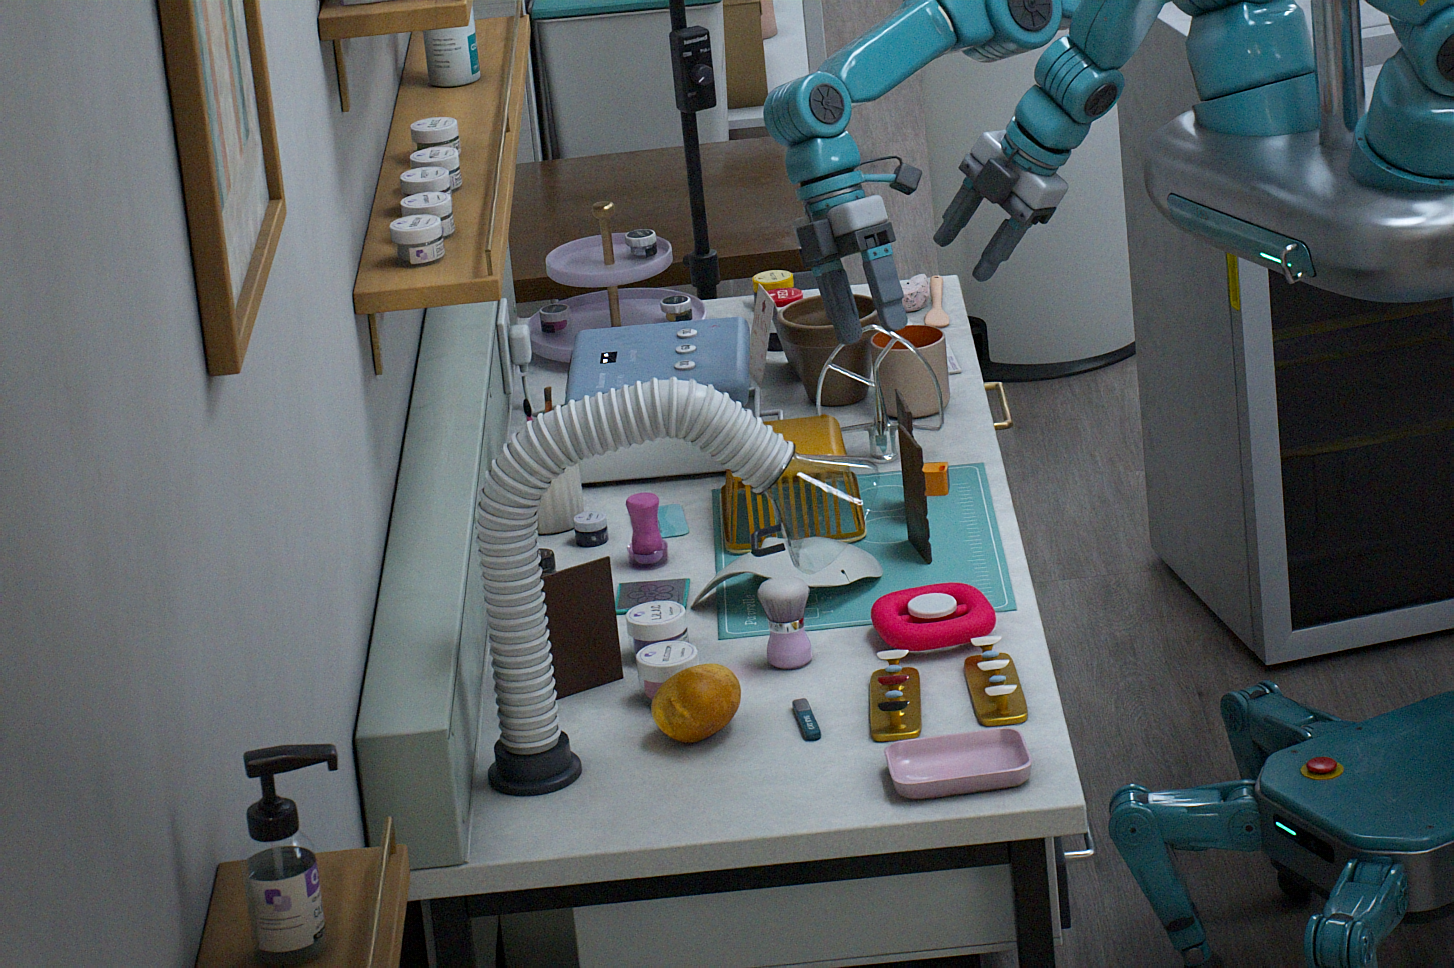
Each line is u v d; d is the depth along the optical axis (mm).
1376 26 5167
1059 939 3399
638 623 3638
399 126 4131
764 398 4304
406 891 2460
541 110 7069
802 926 3390
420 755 3266
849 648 3642
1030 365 6478
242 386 2822
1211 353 5300
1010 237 3968
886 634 3607
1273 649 5276
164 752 2331
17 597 1943
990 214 6434
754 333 4378
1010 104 6370
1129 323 6523
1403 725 4494
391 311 3613
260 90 2959
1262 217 4084
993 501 3954
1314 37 4148
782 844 3294
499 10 6600
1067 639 5460
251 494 2813
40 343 2069
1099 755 5101
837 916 3388
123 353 2327
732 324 4233
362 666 3398
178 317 2554
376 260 3694
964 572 3784
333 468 3330
